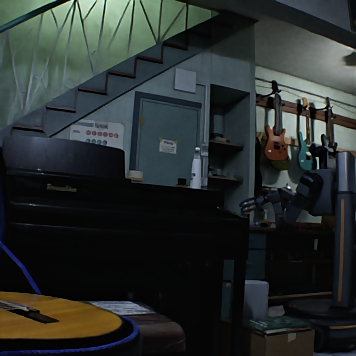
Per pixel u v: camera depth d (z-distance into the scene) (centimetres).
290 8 268.8
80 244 133.6
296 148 480.6
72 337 47.1
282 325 172.1
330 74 476.4
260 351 164.5
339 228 237.2
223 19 348.4
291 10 271.4
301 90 492.6
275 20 361.6
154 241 144.5
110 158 172.2
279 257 395.9
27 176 149.4
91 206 159.9
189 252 149.6
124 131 301.7
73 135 285.3
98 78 295.3
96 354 46.2
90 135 290.6
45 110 275.9
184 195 176.7
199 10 446.1
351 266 232.3
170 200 173.9
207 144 329.5
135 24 411.0
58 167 160.5
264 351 162.0
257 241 303.6
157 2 424.8
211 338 173.1
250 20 361.2
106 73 297.9
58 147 164.2
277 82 480.3
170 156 314.7
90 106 290.6
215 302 174.8
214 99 378.6
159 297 147.6
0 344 42.2
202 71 335.4
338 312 219.2
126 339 51.9
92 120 292.1
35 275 154.7
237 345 155.4
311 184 236.5
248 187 342.2
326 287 439.1
